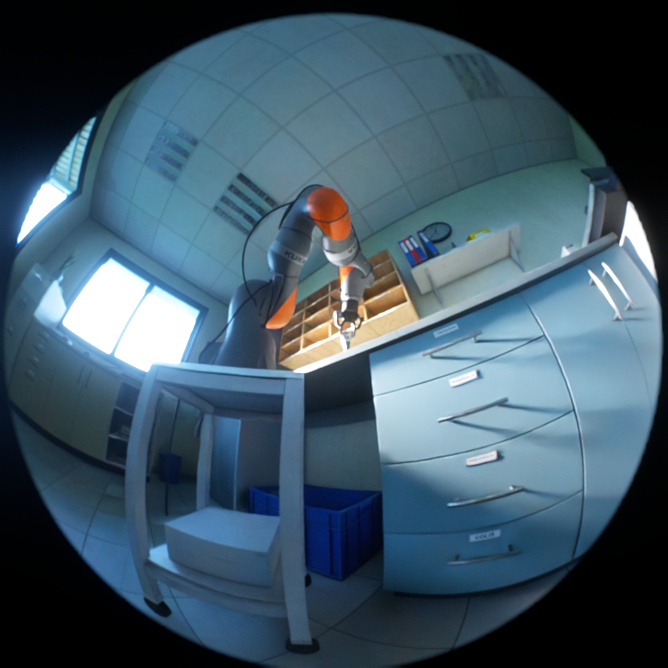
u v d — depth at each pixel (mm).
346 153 1214
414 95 594
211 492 1109
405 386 494
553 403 219
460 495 276
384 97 675
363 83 563
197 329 2329
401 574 223
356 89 628
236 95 544
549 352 261
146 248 1702
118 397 947
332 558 389
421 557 232
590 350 169
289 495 238
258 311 609
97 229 992
